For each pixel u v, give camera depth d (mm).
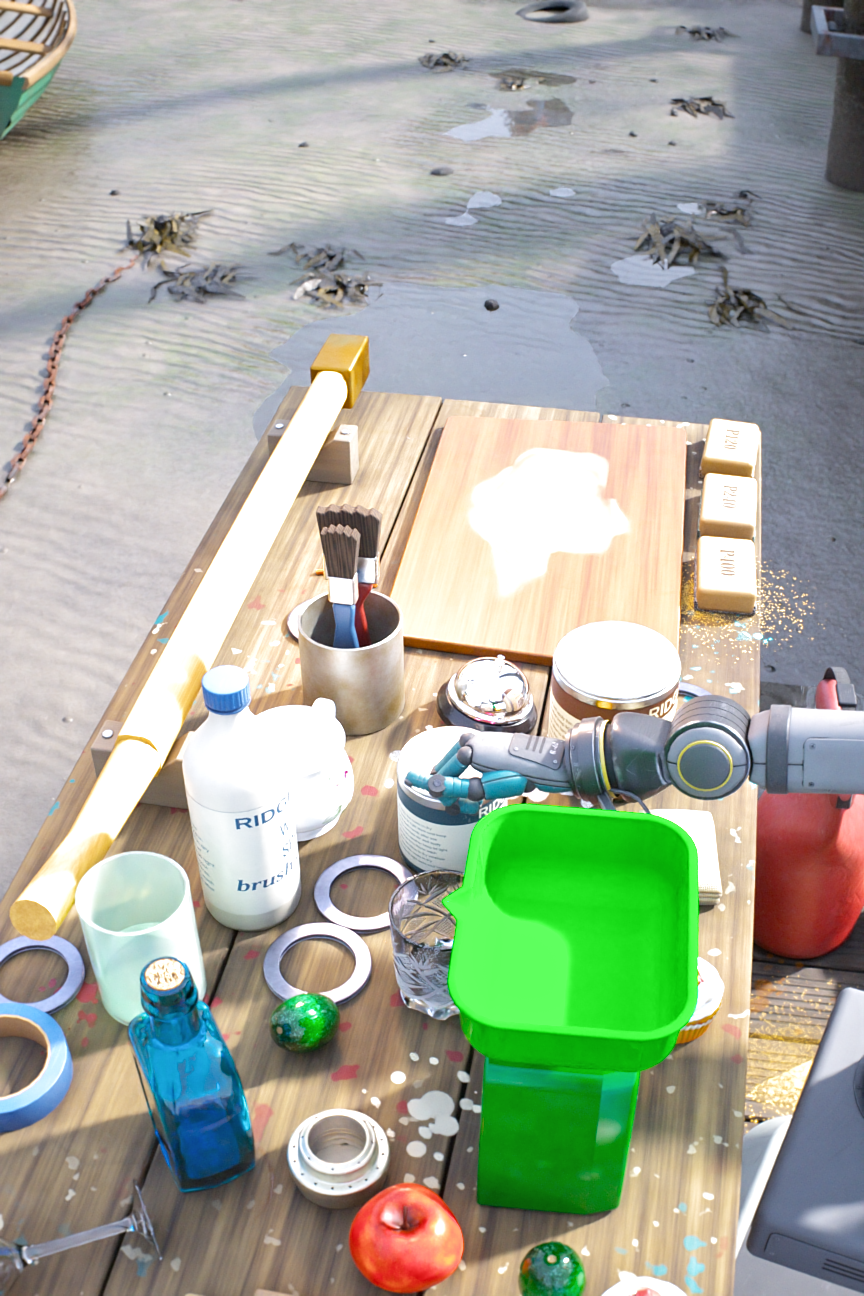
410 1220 878
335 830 1232
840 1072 1282
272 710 1228
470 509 1613
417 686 1387
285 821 1087
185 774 1057
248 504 1478
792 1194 1180
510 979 875
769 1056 1980
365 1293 887
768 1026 2024
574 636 1249
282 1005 1025
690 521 1620
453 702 1309
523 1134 891
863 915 2191
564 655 1229
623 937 901
